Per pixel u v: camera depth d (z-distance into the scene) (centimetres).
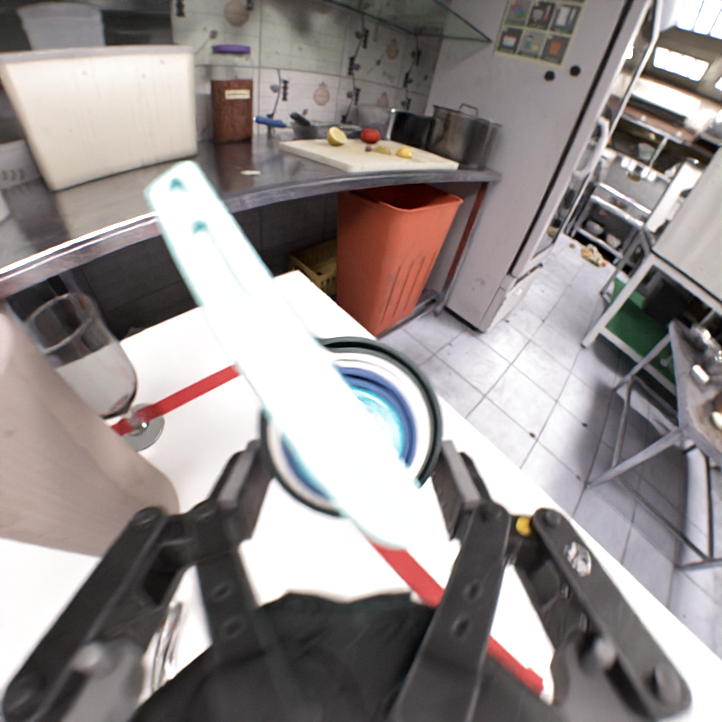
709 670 15.4
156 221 36.8
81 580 17.2
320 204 139.3
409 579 24.0
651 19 54.9
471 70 92.5
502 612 22.0
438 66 100.3
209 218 7.3
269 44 69.8
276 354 6.9
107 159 45.8
